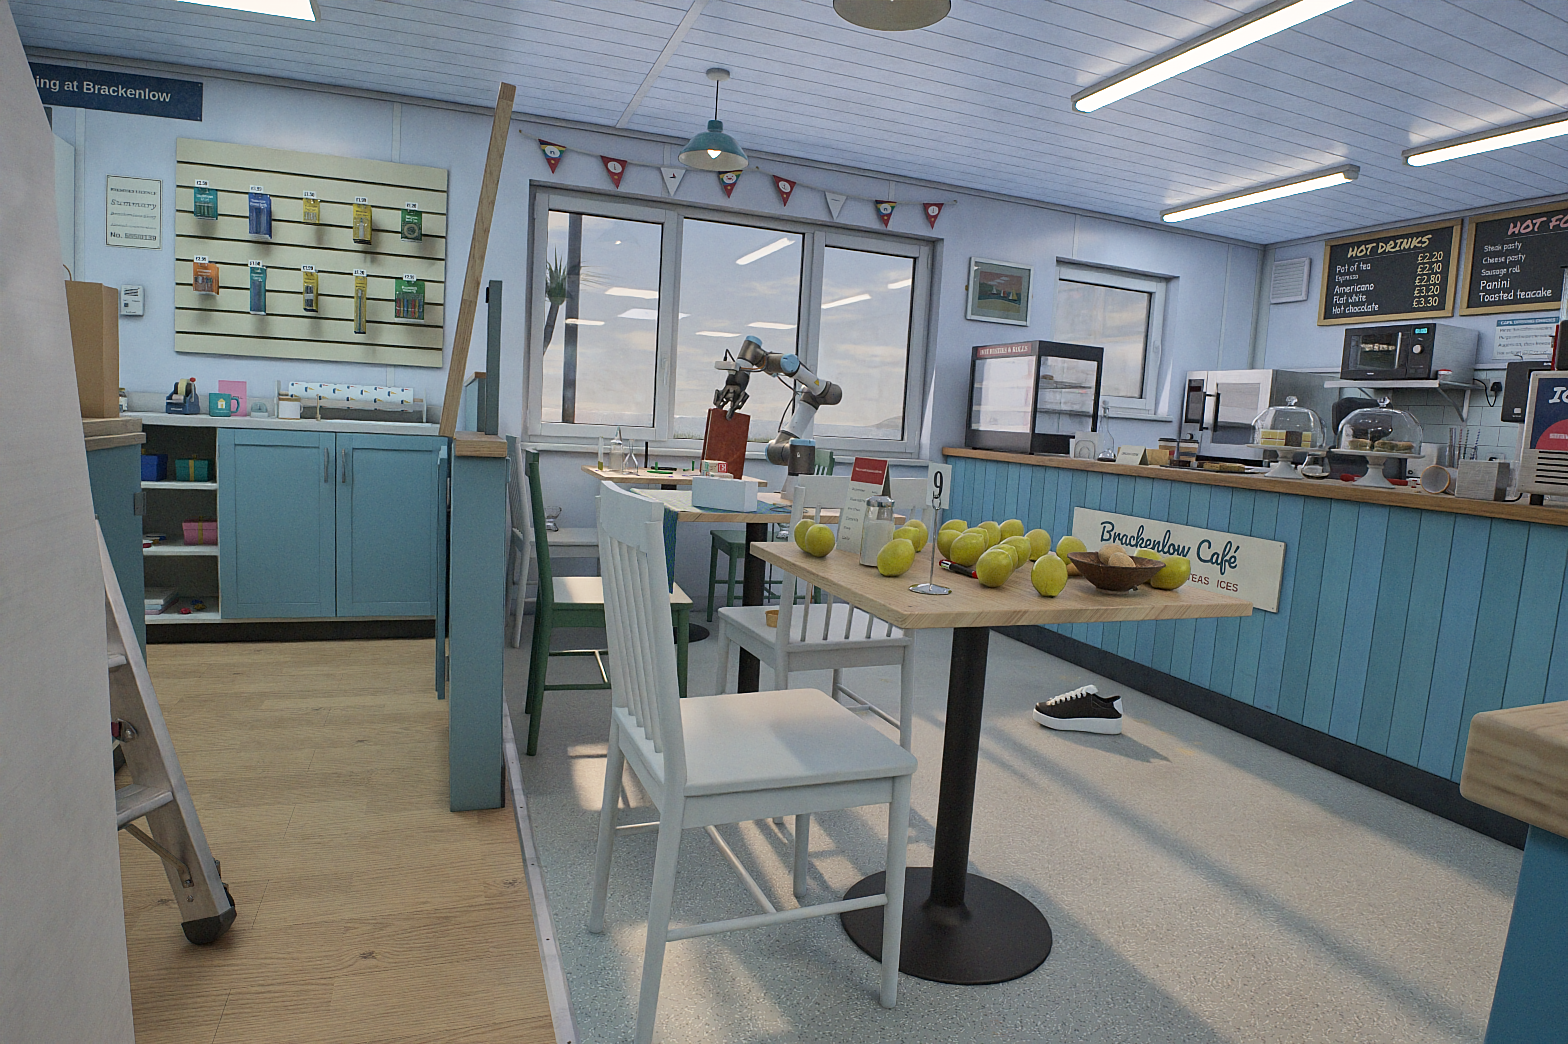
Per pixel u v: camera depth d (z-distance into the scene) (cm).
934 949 169.0
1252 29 261.7
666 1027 144.6
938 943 170.9
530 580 430.0
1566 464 220.7
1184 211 486.4
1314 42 277.5
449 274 399.2
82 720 76.5
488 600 214.1
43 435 68.2
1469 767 29.5
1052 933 179.1
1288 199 458.9
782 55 321.7
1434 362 430.4
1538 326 414.9
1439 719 246.5
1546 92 294.6
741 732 157.0
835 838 216.7
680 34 307.3
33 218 65.0
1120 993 159.7
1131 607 143.5
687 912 179.9
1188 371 550.9
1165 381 557.0
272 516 344.8
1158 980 164.1
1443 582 246.5
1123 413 539.6
